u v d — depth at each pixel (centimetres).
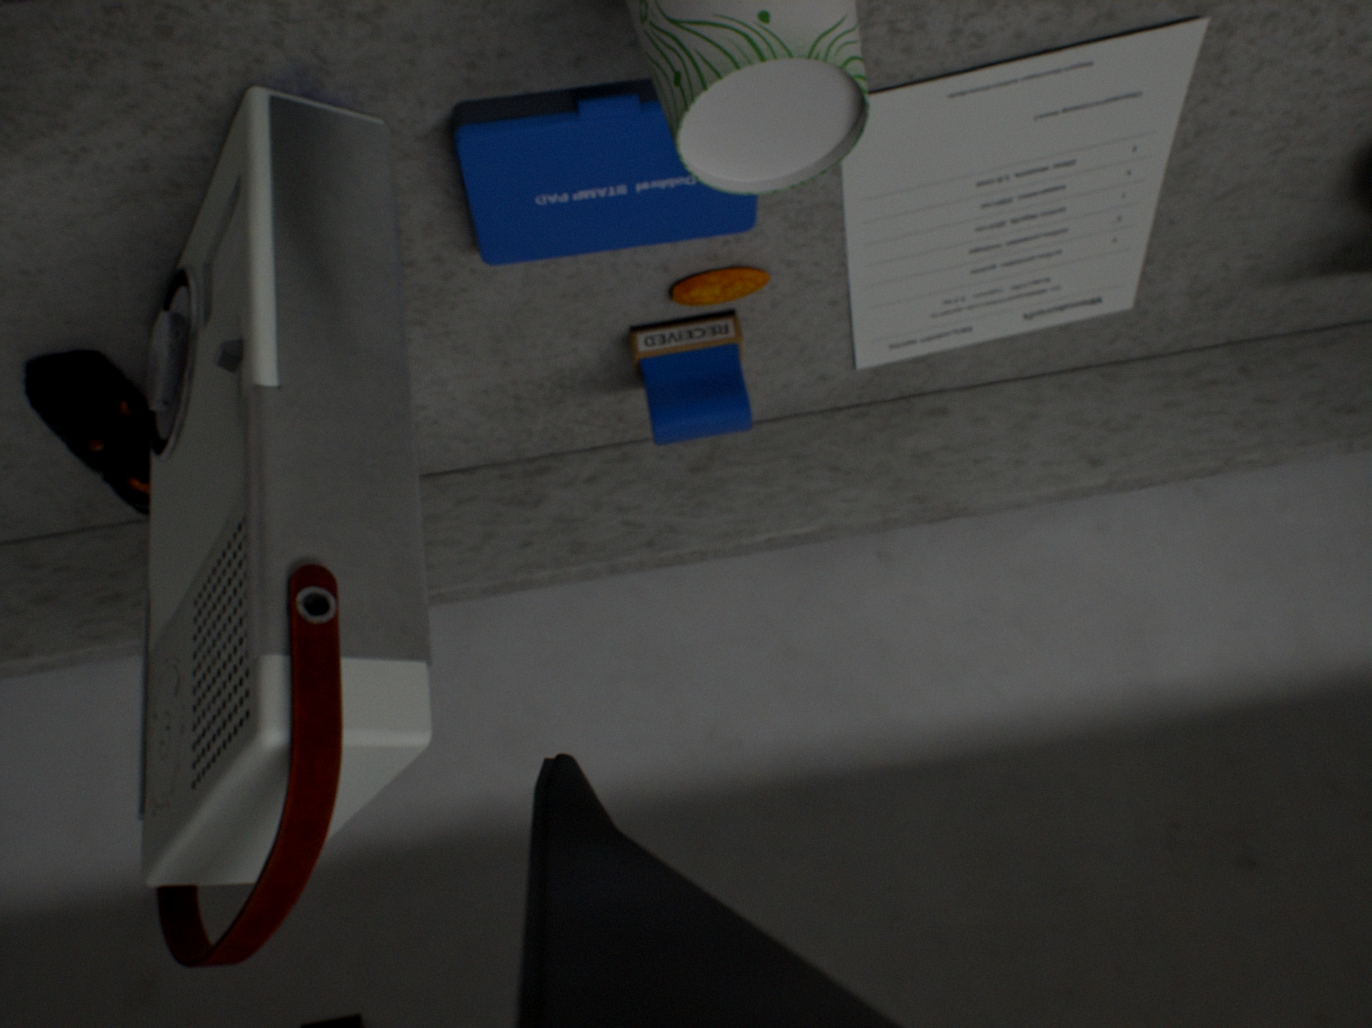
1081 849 66.3
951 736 68.9
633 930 8.2
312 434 41.7
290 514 40.1
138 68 46.2
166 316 51.9
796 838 67.0
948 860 66.3
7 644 69.9
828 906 65.5
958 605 72.0
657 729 69.6
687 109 36.2
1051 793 67.5
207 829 43.0
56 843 68.3
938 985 63.8
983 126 55.5
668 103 37.2
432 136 51.1
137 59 45.8
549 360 65.5
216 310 47.6
